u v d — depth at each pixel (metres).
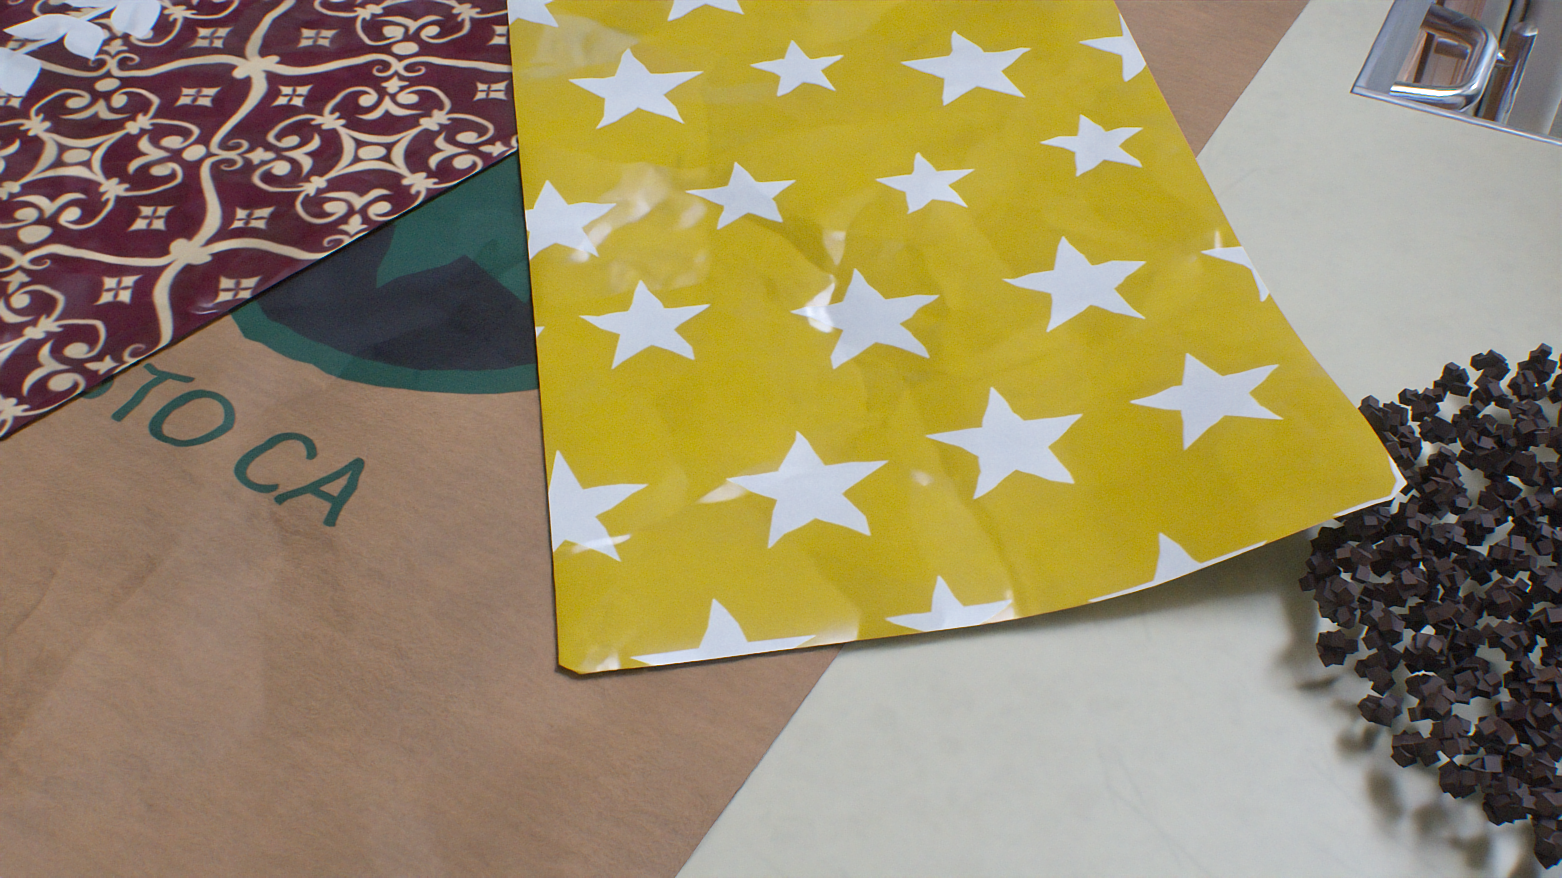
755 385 0.342
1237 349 0.339
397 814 0.279
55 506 0.325
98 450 0.335
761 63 0.415
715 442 0.332
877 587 0.306
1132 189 0.380
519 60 0.414
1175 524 0.308
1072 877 0.271
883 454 0.329
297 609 0.308
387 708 0.293
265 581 0.312
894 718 0.292
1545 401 0.339
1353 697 0.293
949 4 0.432
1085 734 0.289
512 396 0.343
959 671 0.298
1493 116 0.915
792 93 0.407
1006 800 0.281
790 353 0.348
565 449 0.330
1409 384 0.343
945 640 0.303
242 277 0.365
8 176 0.391
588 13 0.428
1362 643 0.301
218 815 0.280
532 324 0.357
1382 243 0.372
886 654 0.301
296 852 0.275
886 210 0.378
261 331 0.357
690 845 0.274
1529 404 0.325
